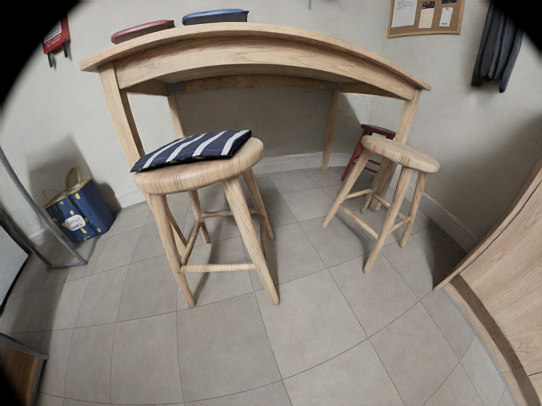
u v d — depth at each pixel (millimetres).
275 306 516
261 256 384
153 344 378
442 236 791
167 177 196
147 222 801
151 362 338
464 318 429
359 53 282
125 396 239
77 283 457
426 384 301
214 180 227
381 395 308
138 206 929
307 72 632
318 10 462
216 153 216
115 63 140
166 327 427
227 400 306
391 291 551
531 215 162
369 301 527
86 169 610
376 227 816
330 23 539
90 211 595
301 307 515
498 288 273
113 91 179
